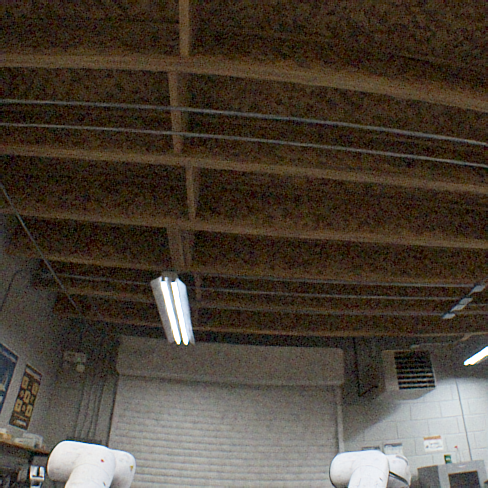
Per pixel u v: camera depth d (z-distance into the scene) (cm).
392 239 276.0
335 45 200.4
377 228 282.8
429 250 353.3
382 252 345.1
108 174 277.9
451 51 205.2
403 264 339.7
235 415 398.5
